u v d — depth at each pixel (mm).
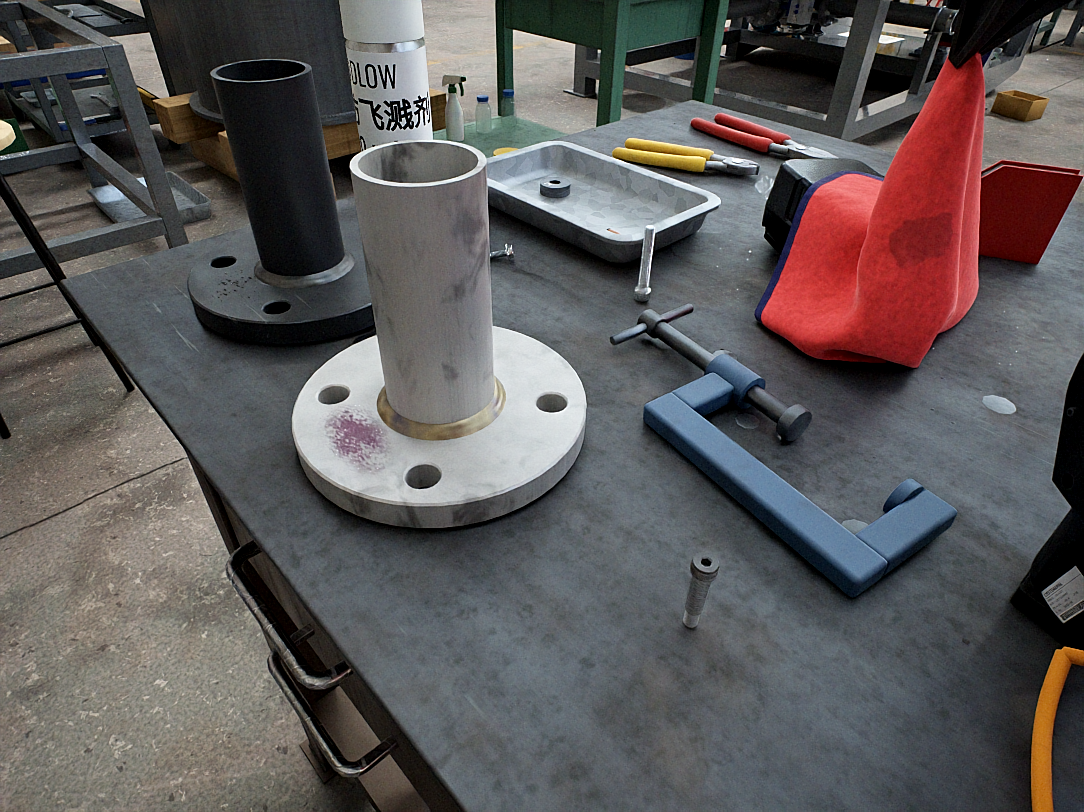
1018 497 360
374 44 529
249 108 412
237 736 1029
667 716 265
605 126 851
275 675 509
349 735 853
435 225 291
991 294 530
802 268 482
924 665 283
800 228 492
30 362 1772
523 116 3522
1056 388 436
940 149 405
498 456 350
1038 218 552
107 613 1191
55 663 1117
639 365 449
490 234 602
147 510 1379
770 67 4442
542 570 319
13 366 1757
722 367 414
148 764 995
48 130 2765
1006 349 470
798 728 262
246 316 452
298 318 451
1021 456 385
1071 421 270
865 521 345
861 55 2680
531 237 598
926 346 424
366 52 531
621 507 350
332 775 981
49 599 1212
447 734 258
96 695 1076
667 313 472
